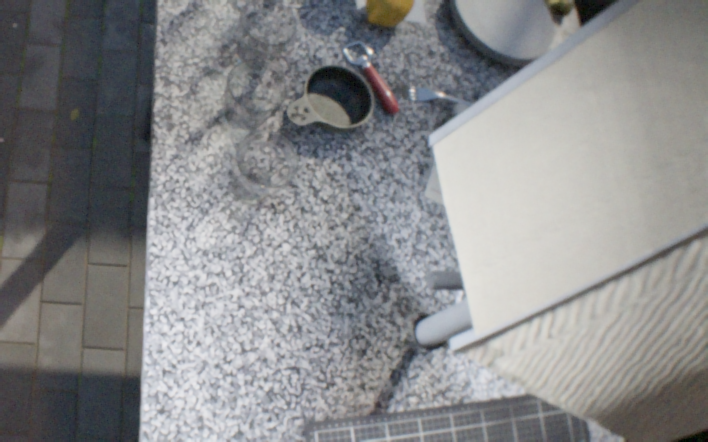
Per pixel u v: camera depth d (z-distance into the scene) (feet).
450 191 2.096
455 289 2.518
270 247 3.347
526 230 1.732
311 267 3.340
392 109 3.624
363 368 3.206
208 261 3.285
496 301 1.829
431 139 2.231
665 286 1.373
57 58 6.352
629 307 1.471
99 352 5.529
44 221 5.829
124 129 6.198
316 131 3.591
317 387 3.150
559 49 1.668
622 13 1.460
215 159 3.463
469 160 2.001
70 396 5.386
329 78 3.674
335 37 3.810
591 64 1.541
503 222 1.826
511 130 1.824
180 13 3.728
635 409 1.723
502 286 1.812
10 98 6.160
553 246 1.636
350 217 3.454
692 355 1.460
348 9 3.892
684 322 1.404
